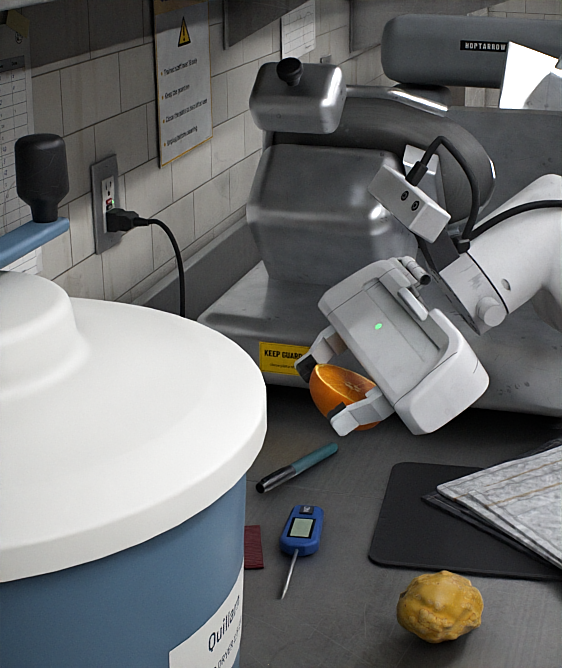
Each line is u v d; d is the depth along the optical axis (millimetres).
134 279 1523
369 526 1155
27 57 1183
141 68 1469
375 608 1018
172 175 1609
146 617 570
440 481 1234
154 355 659
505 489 1183
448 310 1429
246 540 1124
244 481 653
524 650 953
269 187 1436
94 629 549
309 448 1321
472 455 1298
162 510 539
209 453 575
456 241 889
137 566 553
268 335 1397
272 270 1533
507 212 876
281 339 1393
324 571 1077
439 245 878
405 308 914
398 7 2429
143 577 559
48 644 538
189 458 566
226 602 640
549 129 1356
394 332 900
